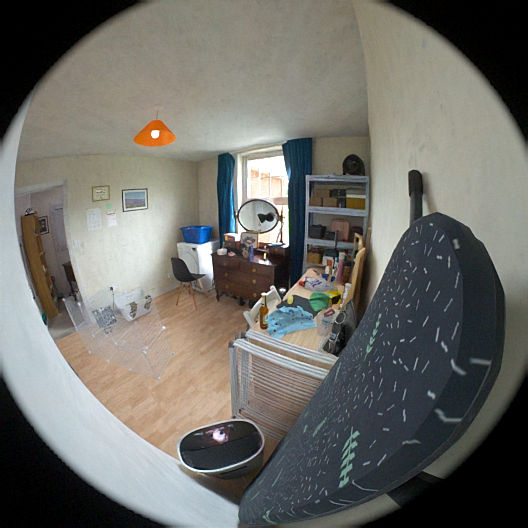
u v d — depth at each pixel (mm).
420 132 169
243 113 1332
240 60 605
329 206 1774
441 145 115
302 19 271
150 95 773
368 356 124
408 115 199
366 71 539
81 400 135
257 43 464
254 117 1427
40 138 462
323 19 248
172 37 314
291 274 2471
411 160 244
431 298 57
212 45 446
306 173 1988
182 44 387
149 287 2597
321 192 1902
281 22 305
